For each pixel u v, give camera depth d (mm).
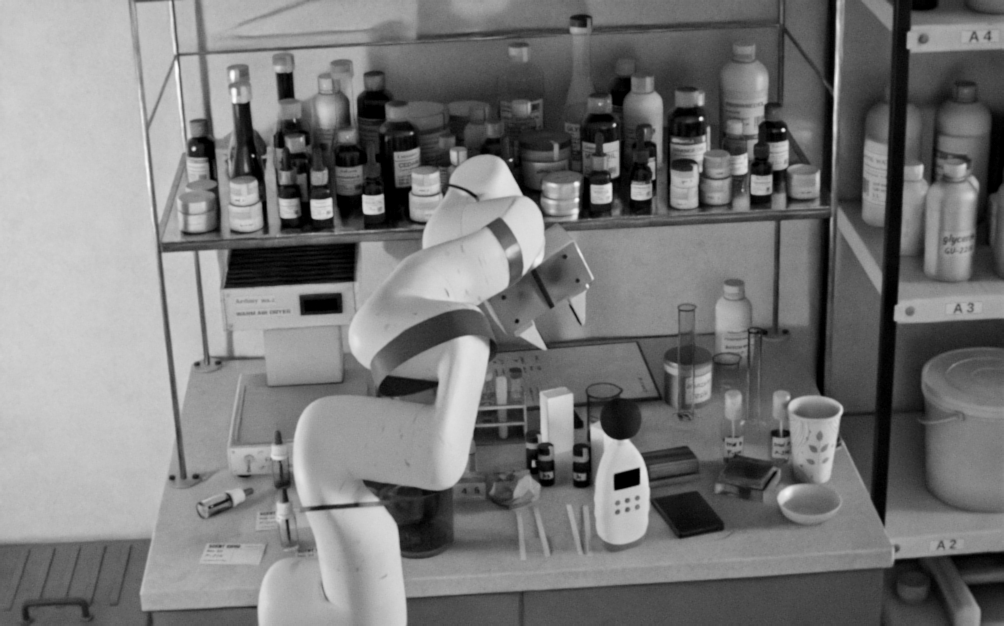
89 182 3071
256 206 2656
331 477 1891
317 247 2829
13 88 3003
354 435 1892
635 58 3033
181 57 2997
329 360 2933
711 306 3209
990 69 3067
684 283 3190
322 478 1886
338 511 1884
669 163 2760
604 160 2653
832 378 3273
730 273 3187
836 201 2663
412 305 1934
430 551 2554
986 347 3053
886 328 2744
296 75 3018
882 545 2539
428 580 2514
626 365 3093
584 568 2520
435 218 2178
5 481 3277
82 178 3068
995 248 2788
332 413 1907
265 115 3041
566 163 2757
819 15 3018
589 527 2618
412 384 1979
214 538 2630
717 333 3065
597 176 2659
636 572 2524
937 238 2764
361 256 2911
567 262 2305
